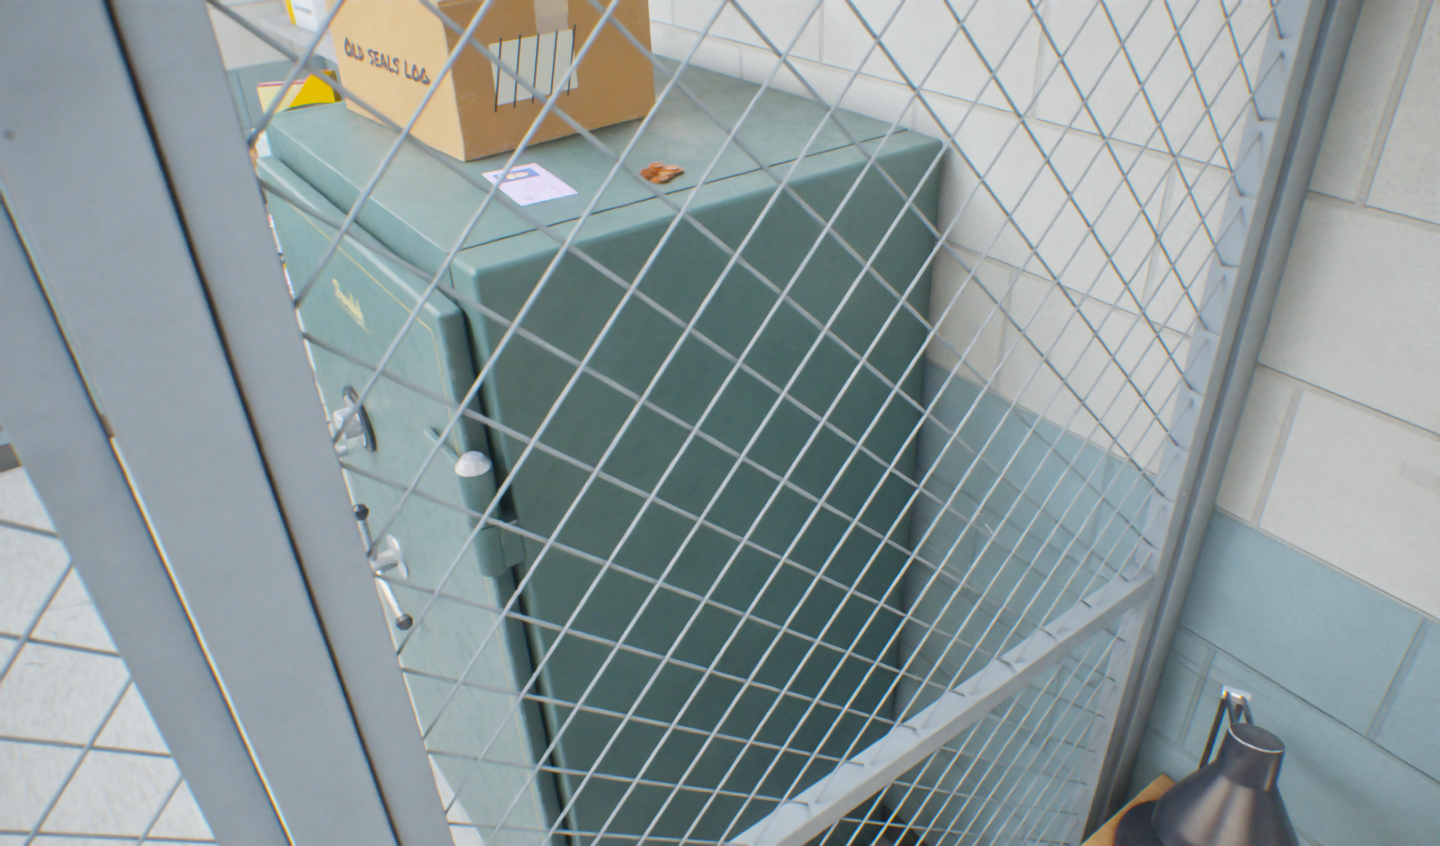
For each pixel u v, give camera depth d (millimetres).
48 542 3136
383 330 1244
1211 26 1012
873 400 1489
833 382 1414
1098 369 1281
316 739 529
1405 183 918
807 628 1644
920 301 1456
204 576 451
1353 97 928
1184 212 1108
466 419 1112
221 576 456
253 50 3401
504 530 1166
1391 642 1085
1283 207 970
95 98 349
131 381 396
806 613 1624
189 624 466
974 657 1705
